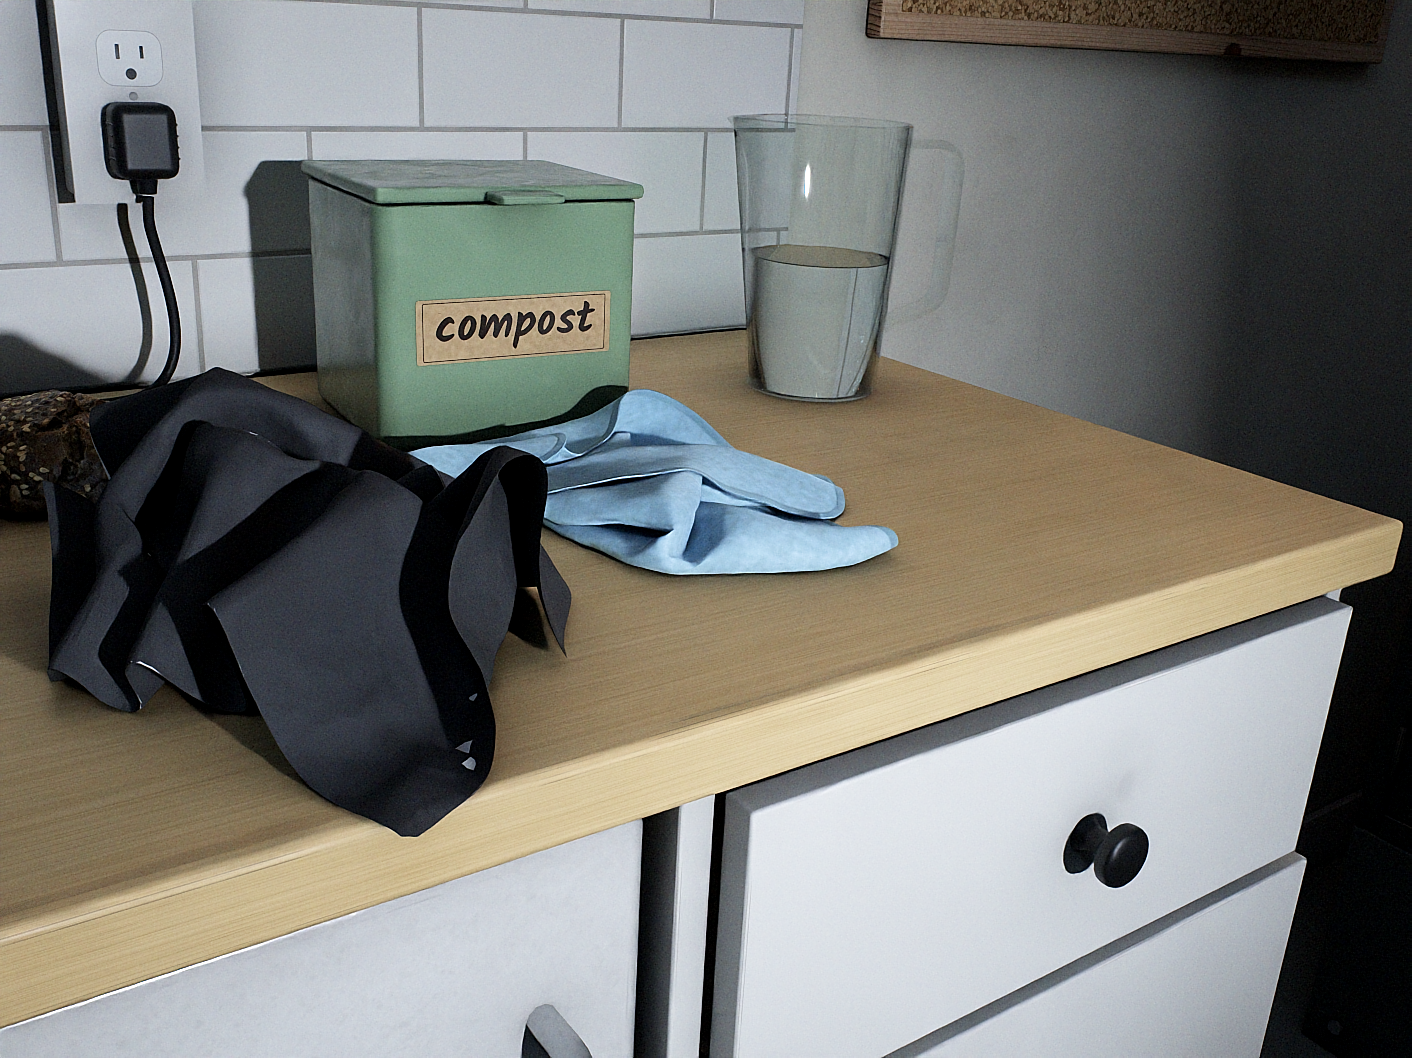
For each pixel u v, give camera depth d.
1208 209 1.392
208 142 0.807
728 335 1.047
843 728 0.501
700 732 0.460
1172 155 1.333
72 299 0.792
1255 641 0.659
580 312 0.749
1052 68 1.202
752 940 0.512
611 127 0.958
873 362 0.876
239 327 0.853
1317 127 1.456
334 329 0.764
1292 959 1.811
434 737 0.439
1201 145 1.354
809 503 0.663
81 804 0.397
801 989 0.539
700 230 1.029
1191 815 0.677
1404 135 1.557
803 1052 0.553
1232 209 1.416
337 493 0.492
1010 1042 0.645
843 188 1.109
